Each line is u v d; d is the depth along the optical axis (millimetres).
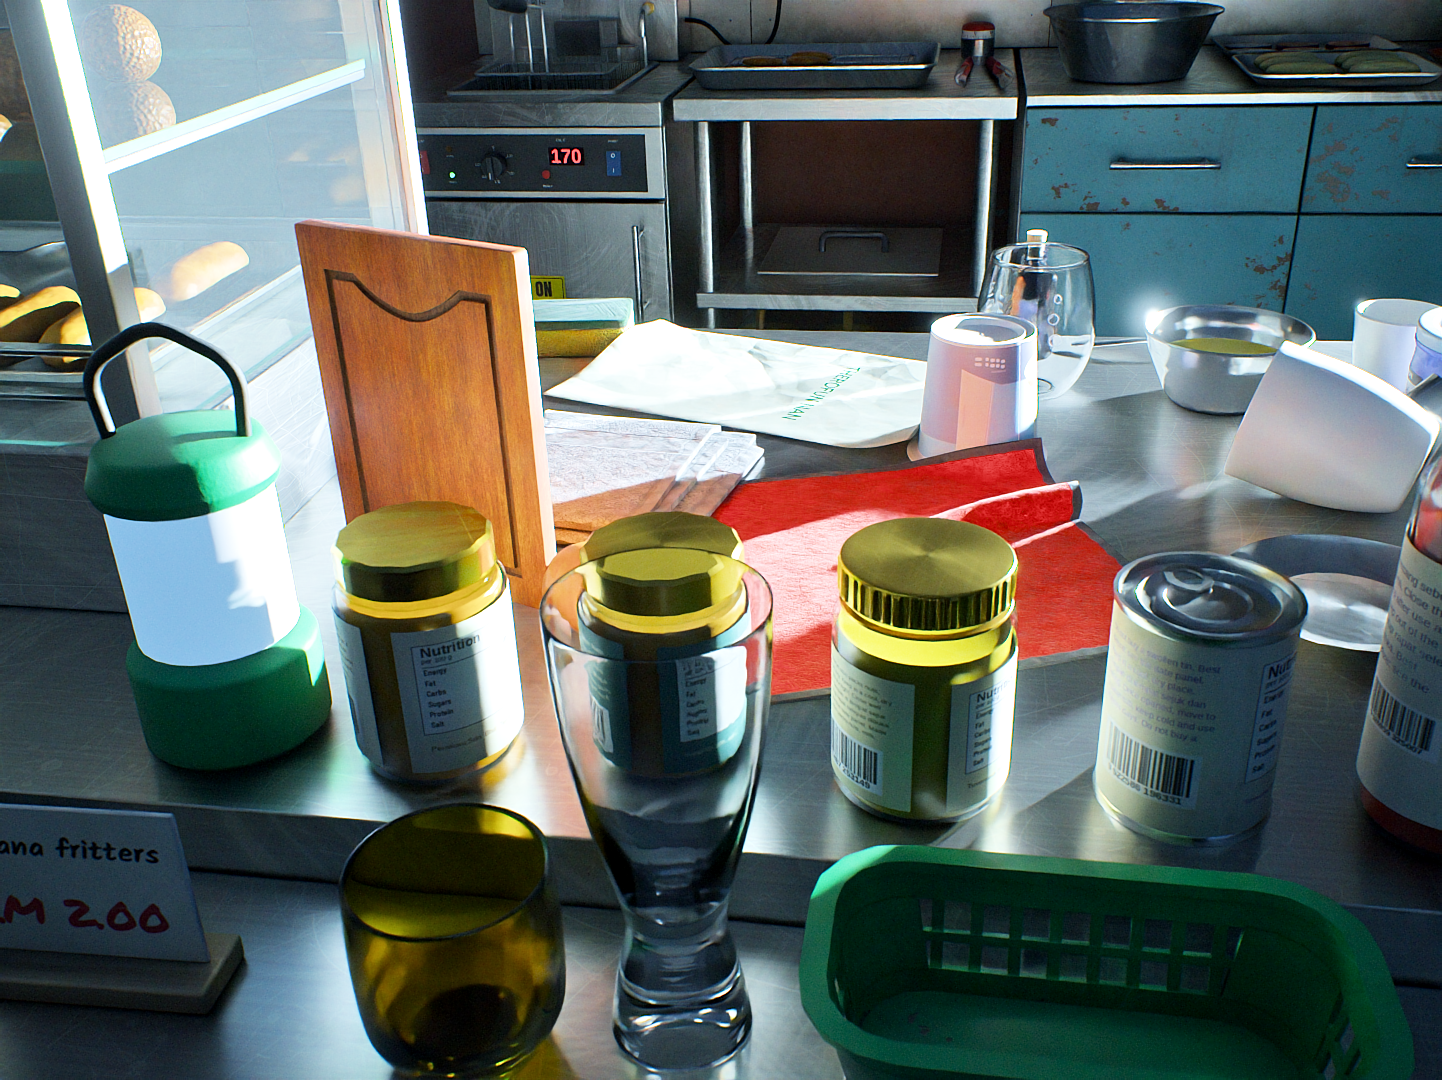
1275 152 2178
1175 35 2197
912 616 543
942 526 593
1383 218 2195
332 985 566
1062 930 531
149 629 618
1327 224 2213
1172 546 814
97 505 591
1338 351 1107
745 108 2285
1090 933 529
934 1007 540
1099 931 528
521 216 2392
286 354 875
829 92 2292
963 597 540
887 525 596
